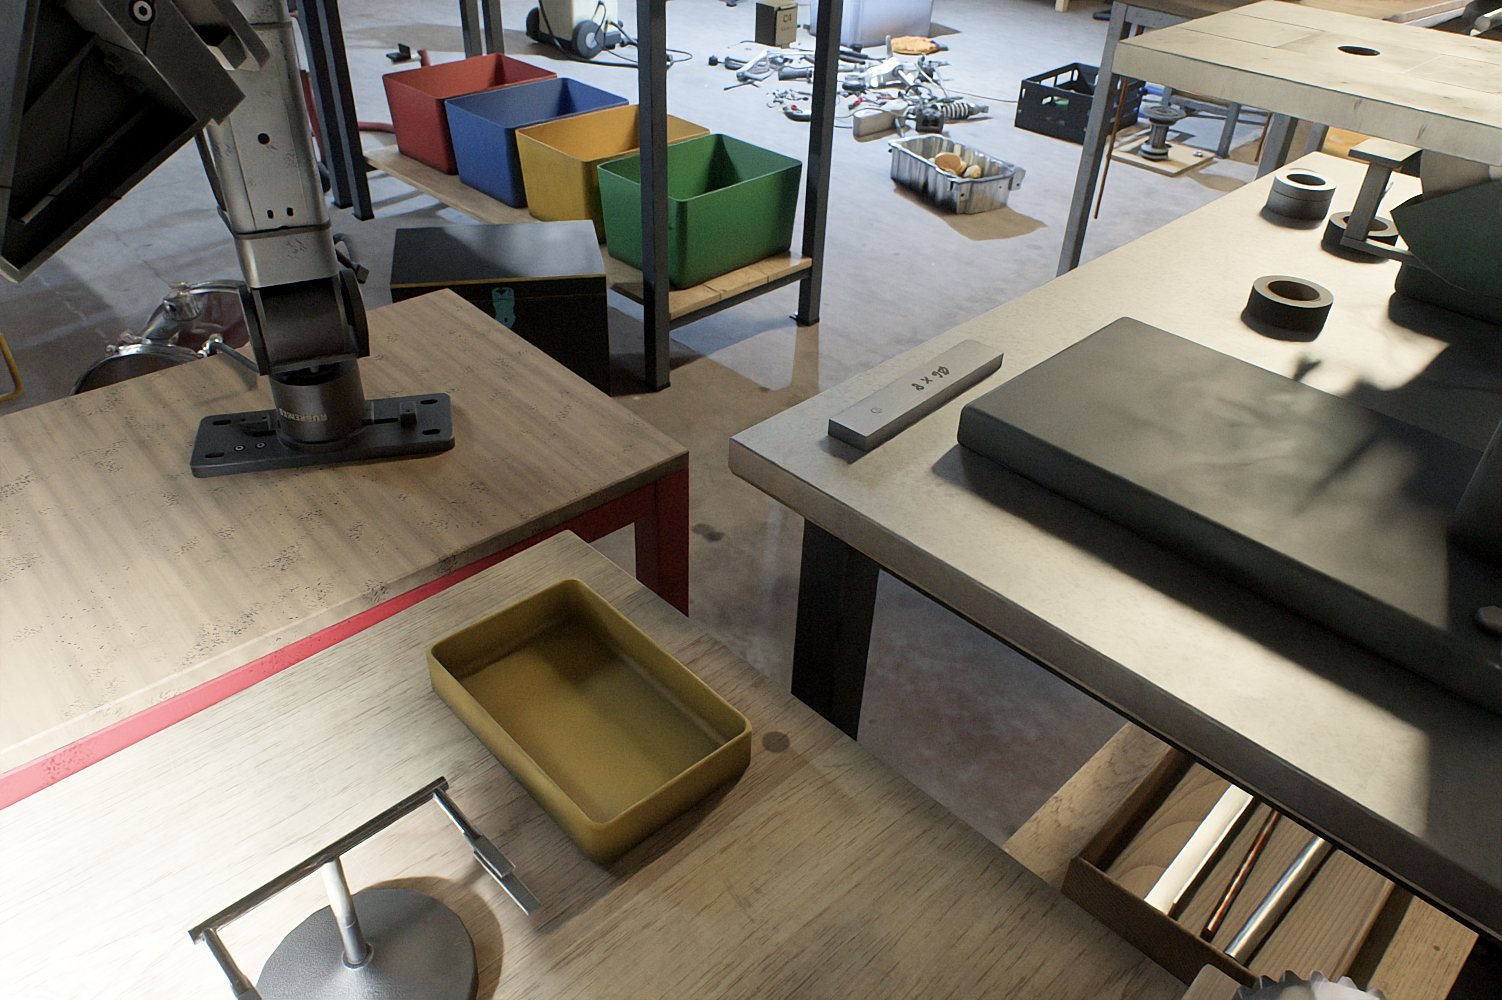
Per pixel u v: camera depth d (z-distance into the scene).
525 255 2.208
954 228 3.275
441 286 2.098
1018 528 0.632
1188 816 1.297
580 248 2.247
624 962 0.481
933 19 5.541
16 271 0.329
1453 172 0.773
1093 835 1.183
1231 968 1.066
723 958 0.484
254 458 0.820
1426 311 0.893
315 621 0.701
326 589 0.718
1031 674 1.751
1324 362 0.814
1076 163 3.801
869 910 0.506
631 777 0.560
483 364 0.968
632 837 0.521
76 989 0.462
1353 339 0.847
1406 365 0.815
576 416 0.904
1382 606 0.543
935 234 3.231
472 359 0.975
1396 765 0.497
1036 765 1.599
